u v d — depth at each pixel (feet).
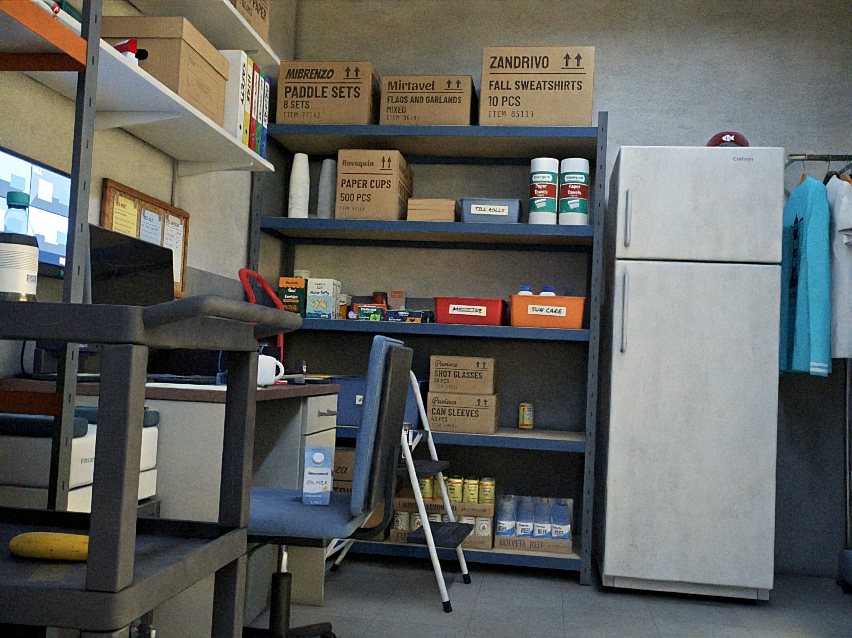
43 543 3.939
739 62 12.652
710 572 10.203
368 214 11.693
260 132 9.489
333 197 12.244
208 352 8.944
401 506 11.422
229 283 11.274
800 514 12.169
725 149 10.463
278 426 8.345
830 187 10.893
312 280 11.811
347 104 11.824
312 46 13.594
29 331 3.302
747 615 9.940
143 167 8.810
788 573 12.146
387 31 13.435
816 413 12.217
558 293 12.825
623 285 10.539
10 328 3.314
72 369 4.966
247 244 11.876
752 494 10.187
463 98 11.601
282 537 7.006
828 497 12.130
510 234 12.069
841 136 12.390
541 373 12.792
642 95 12.822
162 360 9.010
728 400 10.287
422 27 13.359
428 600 9.890
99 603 3.199
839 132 12.397
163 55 7.415
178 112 7.574
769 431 10.202
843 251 10.466
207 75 8.009
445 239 12.856
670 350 10.416
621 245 10.571
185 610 6.349
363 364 13.179
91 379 6.755
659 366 10.423
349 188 11.753
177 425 6.441
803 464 12.202
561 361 12.761
